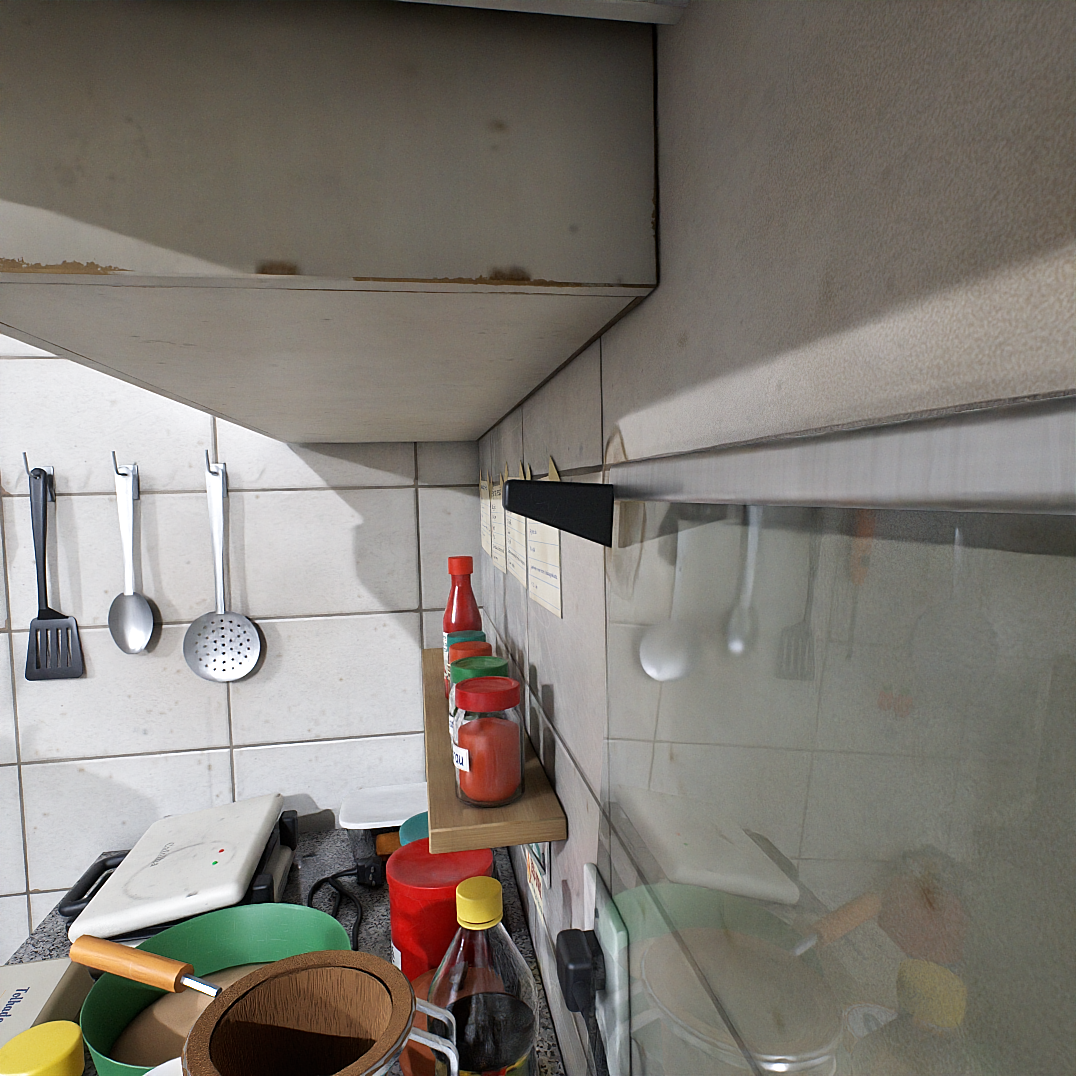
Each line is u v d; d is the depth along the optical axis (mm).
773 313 208
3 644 1082
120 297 295
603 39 290
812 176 185
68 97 259
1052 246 117
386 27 276
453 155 282
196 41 265
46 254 260
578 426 458
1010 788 129
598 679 429
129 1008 674
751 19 214
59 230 261
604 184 293
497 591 967
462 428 932
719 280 243
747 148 220
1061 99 115
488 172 285
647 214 297
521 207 288
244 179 270
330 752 1172
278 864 973
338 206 276
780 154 201
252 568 1136
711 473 182
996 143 127
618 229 295
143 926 801
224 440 1118
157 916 801
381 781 1189
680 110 272
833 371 179
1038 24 118
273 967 432
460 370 490
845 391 174
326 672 1164
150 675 1119
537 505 267
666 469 215
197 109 266
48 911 1113
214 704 1137
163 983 415
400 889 716
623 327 354
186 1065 359
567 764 532
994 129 128
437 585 1186
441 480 1178
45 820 1105
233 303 308
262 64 269
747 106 219
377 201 279
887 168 156
